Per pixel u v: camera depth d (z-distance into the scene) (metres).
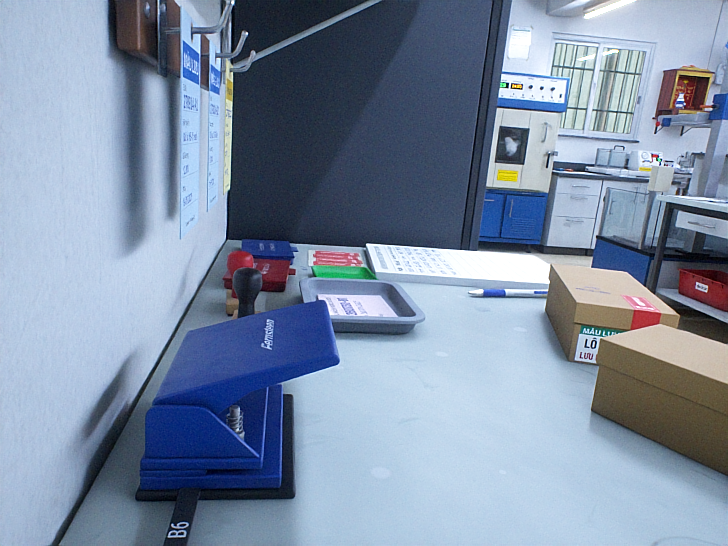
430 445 0.360
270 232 0.984
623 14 5.808
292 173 0.964
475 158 1.000
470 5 0.935
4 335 0.202
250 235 0.981
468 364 0.498
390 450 0.350
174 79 0.475
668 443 0.384
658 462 0.366
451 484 0.321
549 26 5.744
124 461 0.318
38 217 0.225
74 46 0.254
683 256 3.655
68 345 0.264
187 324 0.537
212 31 0.347
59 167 0.243
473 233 1.032
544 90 5.114
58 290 0.248
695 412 0.369
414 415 0.397
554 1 5.533
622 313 0.505
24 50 0.207
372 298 0.655
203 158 0.663
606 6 5.088
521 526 0.292
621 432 0.400
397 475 0.325
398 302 0.630
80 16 0.260
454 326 0.598
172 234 0.498
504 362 0.510
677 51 5.969
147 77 0.385
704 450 0.366
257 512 0.285
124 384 0.366
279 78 0.925
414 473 0.329
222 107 0.831
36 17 0.216
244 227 0.976
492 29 0.952
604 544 0.285
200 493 0.289
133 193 0.363
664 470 0.357
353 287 0.671
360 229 1.002
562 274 0.620
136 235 0.375
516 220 5.419
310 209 0.983
